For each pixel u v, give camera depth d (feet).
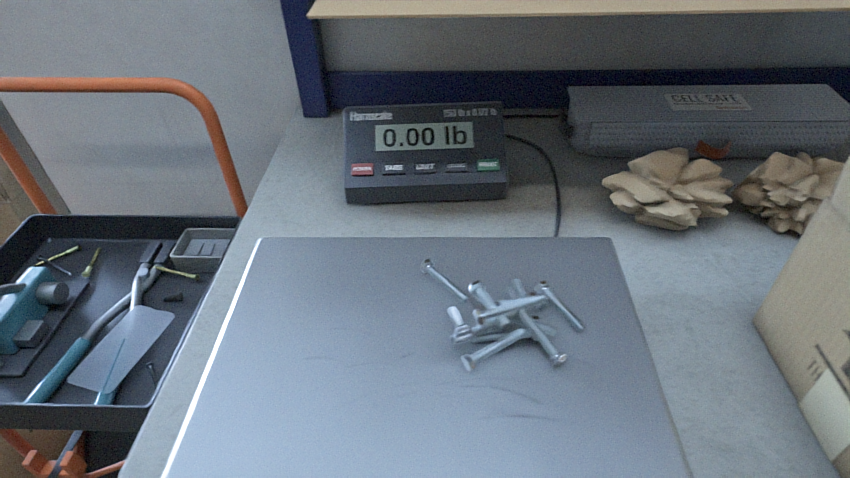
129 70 2.753
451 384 1.347
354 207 2.171
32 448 2.909
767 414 1.450
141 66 2.735
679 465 1.181
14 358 2.411
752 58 2.560
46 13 2.579
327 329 1.489
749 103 2.305
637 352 1.405
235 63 2.698
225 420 1.291
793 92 2.365
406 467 1.193
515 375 1.362
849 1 1.395
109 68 2.751
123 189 3.279
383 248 1.731
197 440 1.255
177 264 2.786
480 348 1.427
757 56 2.552
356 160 2.132
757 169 2.007
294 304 1.562
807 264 1.421
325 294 1.588
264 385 1.360
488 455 1.208
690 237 1.982
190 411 1.314
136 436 2.875
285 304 1.563
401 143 2.145
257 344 1.457
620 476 1.166
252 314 1.538
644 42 2.531
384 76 2.657
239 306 1.562
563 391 1.324
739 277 1.826
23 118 2.977
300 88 2.622
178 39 2.630
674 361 1.582
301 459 1.213
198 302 2.664
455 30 2.534
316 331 1.485
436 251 1.714
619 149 2.325
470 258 1.686
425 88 2.689
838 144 2.233
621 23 2.478
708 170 1.952
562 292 1.568
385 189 2.116
